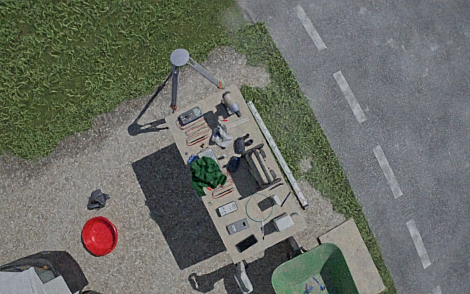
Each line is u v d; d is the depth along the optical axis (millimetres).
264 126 2996
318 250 2313
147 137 3009
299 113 3042
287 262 2277
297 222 2123
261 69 3101
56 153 2987
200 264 2850
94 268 2835
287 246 2807
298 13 3168
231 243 2104
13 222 2883
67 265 2410
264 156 1993
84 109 3048
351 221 2867
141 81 3085
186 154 2177
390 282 2815
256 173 1968
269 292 2814
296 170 2969
